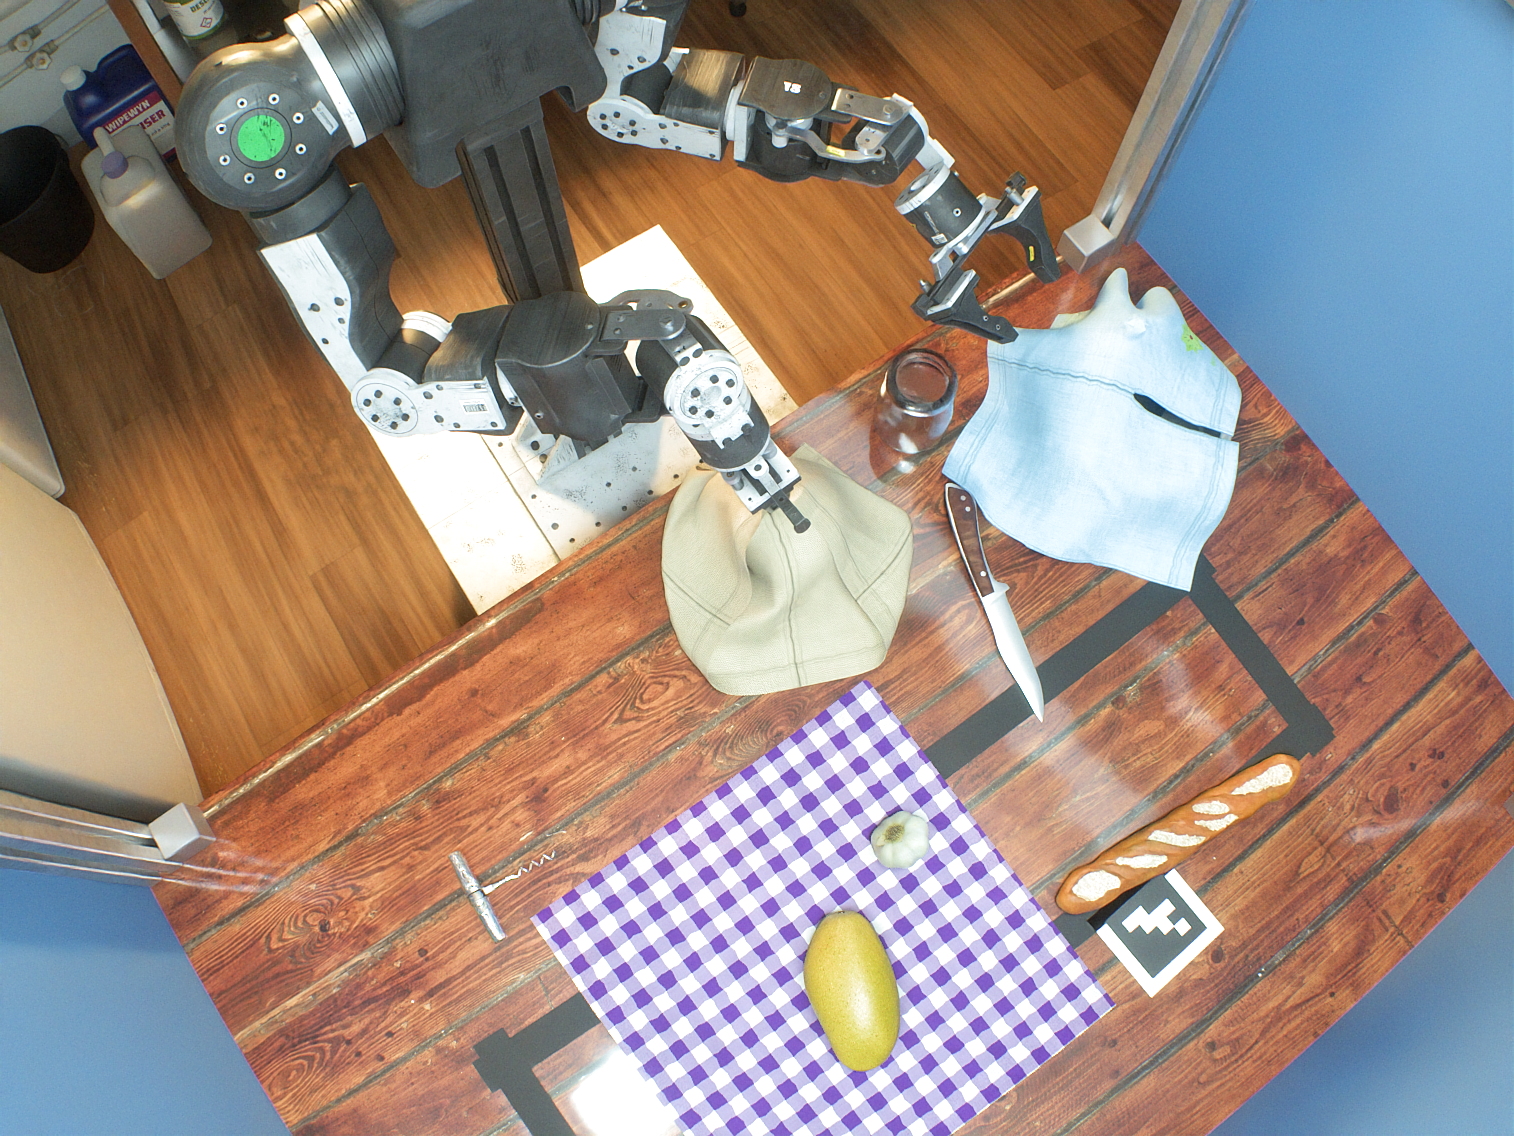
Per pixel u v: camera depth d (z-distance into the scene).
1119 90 2.115
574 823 0.978
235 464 1.889
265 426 1.909
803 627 1.017
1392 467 0.994
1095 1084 0.912
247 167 0.663
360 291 0.755
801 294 1.976
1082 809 0.980
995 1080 0.913
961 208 0.949
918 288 1.980
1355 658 1.017
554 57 0.733
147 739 1.567
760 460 0.853
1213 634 1.025
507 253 0.943
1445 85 0.701
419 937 0.949
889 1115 0.906
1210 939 0.946
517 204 0.895
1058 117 2.093
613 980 0.939
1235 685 1.011
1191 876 0.962
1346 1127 0.729
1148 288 1.129
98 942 0.805
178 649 1.795
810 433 1.082
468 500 1.363
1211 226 1.028
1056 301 1.123
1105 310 0.992
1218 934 0.947
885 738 0.998
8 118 1.946
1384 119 0.770
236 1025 0.923
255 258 2.009
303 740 0.998
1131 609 1.032
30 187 1.994
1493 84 0.663
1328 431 1.050
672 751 0.996
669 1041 0.924
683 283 1.447
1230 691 1.009
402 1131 0.900
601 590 1.038
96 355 1.955
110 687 1.522
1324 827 0.972
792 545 0.968
